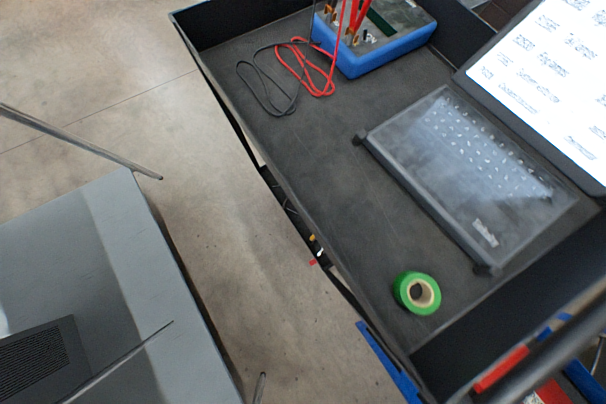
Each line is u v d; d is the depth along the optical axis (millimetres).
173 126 1303
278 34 388
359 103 347
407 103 347
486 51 273
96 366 765
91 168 1224
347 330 998
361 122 337
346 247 283
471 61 290
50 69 1423
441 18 345
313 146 325
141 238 891
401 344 252
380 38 327
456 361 209
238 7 344
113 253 874
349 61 327
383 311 262
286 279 1060
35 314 811
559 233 289
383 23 335
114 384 750
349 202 300
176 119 1317
